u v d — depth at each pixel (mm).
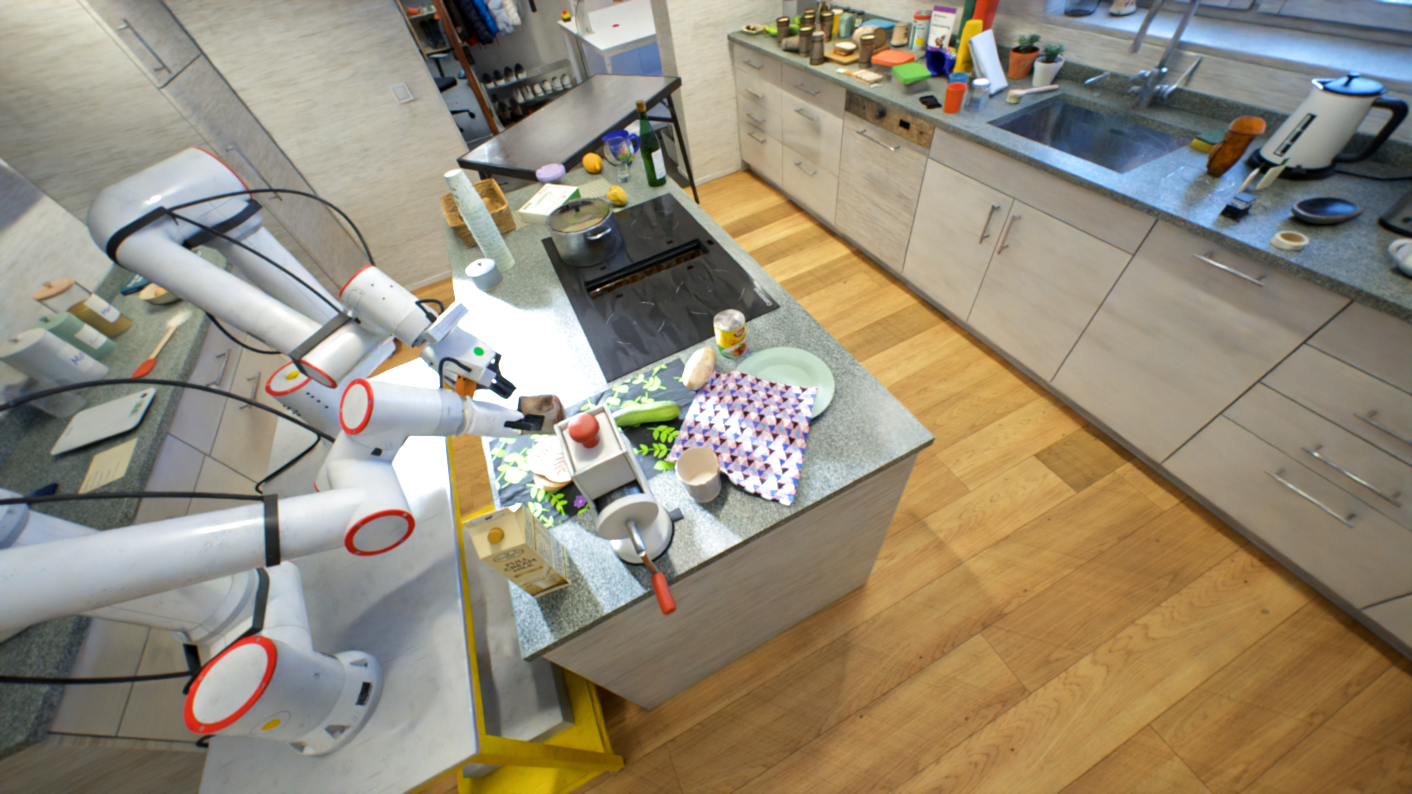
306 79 2397
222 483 1509
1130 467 1815
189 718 633
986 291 2085
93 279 1848
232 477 1555
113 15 1671
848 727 1424
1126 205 1438
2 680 517
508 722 1338
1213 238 1285
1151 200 1393
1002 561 1663
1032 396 2077
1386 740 1253
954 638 1534
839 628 1598
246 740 796
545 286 1532
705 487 910
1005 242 1899
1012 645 1500
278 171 2352
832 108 2499
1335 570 1369
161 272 791
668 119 3009
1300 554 1431
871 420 1037
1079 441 1911
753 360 1174
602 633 910
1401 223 1163
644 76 2904
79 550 460
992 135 1766
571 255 1536
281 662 675
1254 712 1323
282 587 777
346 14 2310
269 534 547
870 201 2532
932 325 2427
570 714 1396
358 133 2625
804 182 3030
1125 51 1783
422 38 7775
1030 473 1854
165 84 1802
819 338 1217
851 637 1576
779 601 1328
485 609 1552
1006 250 1910
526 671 1416
